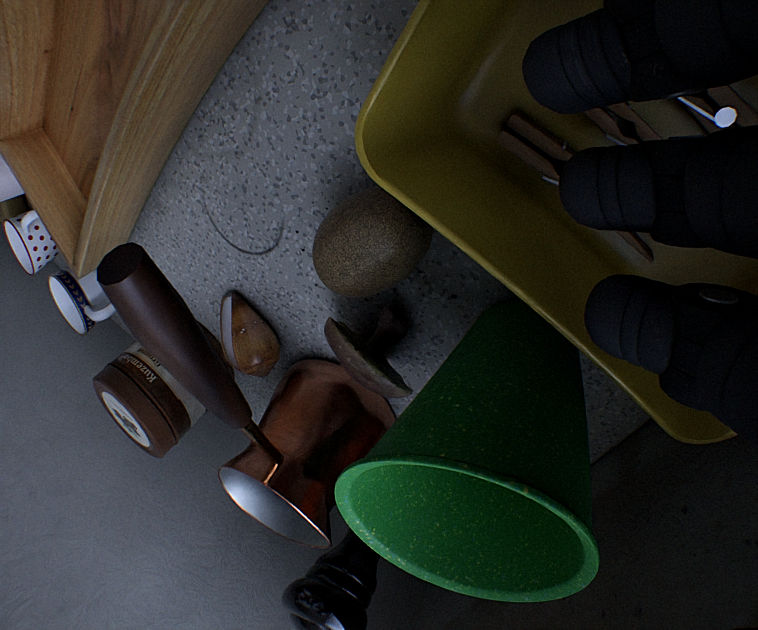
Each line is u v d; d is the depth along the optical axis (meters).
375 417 0.242
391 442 0.111
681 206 0.064
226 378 0.135
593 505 0.182
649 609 0.109
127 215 0.255
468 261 0.180
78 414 0.328
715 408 0.056
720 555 0.099
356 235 0.144
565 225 0.141
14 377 0.323
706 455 0.124
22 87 0.226
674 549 0.113
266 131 0.192
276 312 0.260
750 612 0.088
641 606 0.112
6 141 0.252
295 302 0.246
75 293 0.304
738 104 0.090
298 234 0.217
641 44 0.052
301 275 0.232
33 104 0.247
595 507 0.179
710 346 0.057
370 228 0.142
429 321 0.207
